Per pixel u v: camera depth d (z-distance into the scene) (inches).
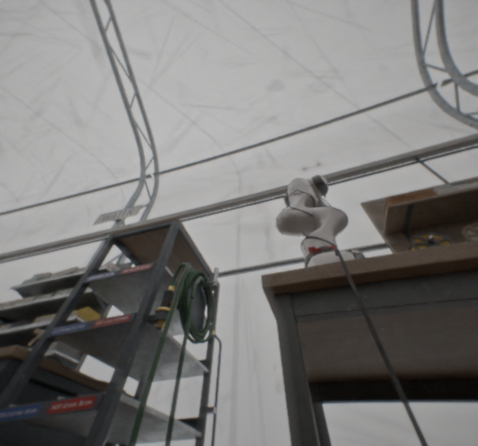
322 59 131.86
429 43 123.26
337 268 20.52
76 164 166.37
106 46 131.06
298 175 113.84
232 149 142.16
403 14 123.57
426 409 45.43
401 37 125.03
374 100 126.57
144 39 145.55
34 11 153.67
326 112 131.87
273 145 134.99
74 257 119.59
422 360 30.77
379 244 66.61
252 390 54.79
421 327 25.30
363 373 34.57
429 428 43.78
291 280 20.97
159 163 153.09
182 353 32.19
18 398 32.91
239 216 104.28
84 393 39.56
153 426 33.84
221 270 83.79
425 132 107.17
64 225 149.76
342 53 129.98
